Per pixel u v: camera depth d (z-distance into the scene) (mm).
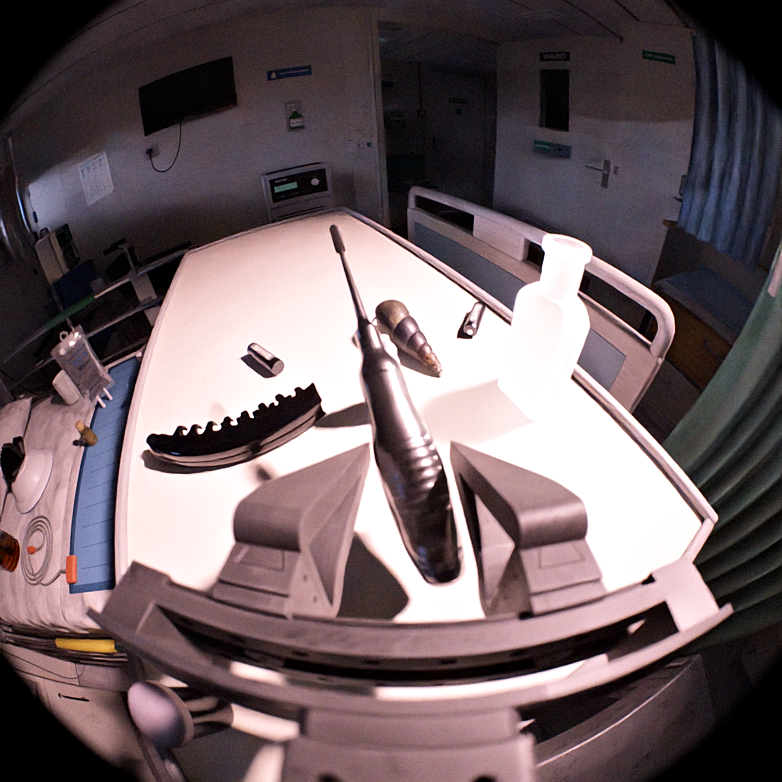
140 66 626
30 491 379
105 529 387
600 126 1128
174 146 1114
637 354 429
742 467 266
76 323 890
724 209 568
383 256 443
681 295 954
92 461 498
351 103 1389
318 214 666
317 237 536
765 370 204
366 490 189
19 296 814
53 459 491
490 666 55
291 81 1153
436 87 2620
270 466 202
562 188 1644
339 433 221
